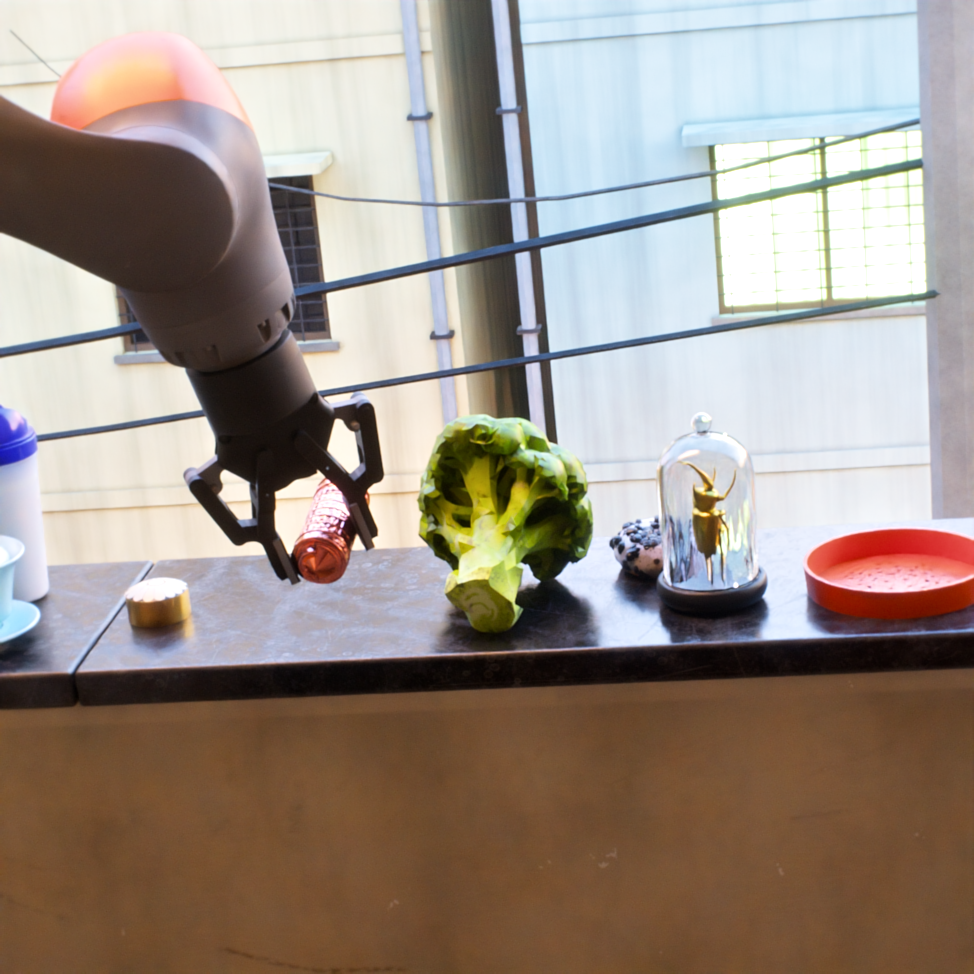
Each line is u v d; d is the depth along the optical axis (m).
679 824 1.683
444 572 1.809
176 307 1.392
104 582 1.861
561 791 1.684
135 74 1.356
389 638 1.679
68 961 1.777
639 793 1.678
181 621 1.755
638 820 1.685
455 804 1.697
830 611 1.650
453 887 1.720
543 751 1.675
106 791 1.725
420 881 1.721
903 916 1.687
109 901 1.755
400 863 1.718
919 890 1.679
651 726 1.659
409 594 1.767
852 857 1.676
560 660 1.629
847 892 1.686
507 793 1.689
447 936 1.734
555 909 1.716
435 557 1.846
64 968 1.779
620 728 1.663
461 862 1.712
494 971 1.739
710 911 1.703
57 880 1.754
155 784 1.718
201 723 1.697
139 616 1.748
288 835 1.720
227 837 1.726
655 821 1.684
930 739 1.640
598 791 1.681
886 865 1.676
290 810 1.713
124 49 1.374
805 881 1.687
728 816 1.676
